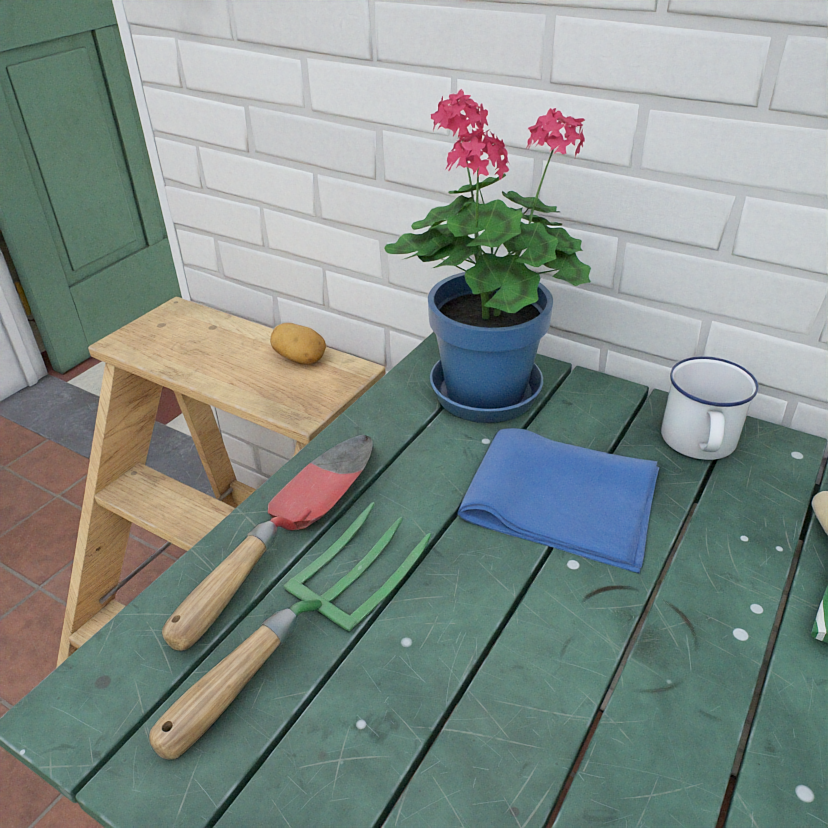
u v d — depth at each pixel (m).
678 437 0.826
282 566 0.718
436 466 0.827
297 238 1.162
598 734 0.581
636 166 0.835
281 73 1.016
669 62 0.761
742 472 0.811
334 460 0.829
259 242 1.210
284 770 0.563
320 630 0.660
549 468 0.805
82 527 1.243
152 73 1.139
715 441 0.768
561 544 0.728
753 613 0.667
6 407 2.157
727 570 0.706
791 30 0.697
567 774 0.560
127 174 2.283
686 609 0.672
